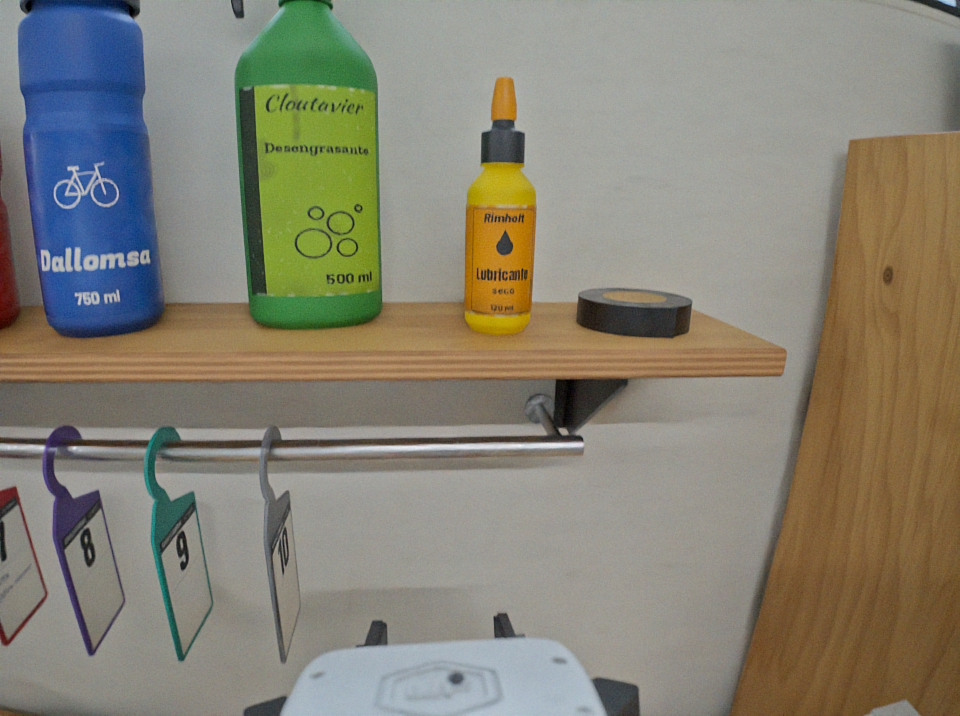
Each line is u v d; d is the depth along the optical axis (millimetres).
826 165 432
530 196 319
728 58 405
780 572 501
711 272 451
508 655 183
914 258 351
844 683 401
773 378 481
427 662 180
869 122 424
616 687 196
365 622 524
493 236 318
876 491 386
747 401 486
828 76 413
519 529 506
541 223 432
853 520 409
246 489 478
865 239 398
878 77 414
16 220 404
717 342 324
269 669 535
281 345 307
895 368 370
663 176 428
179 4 372
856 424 410
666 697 581
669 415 484
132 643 518
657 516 512
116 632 513
